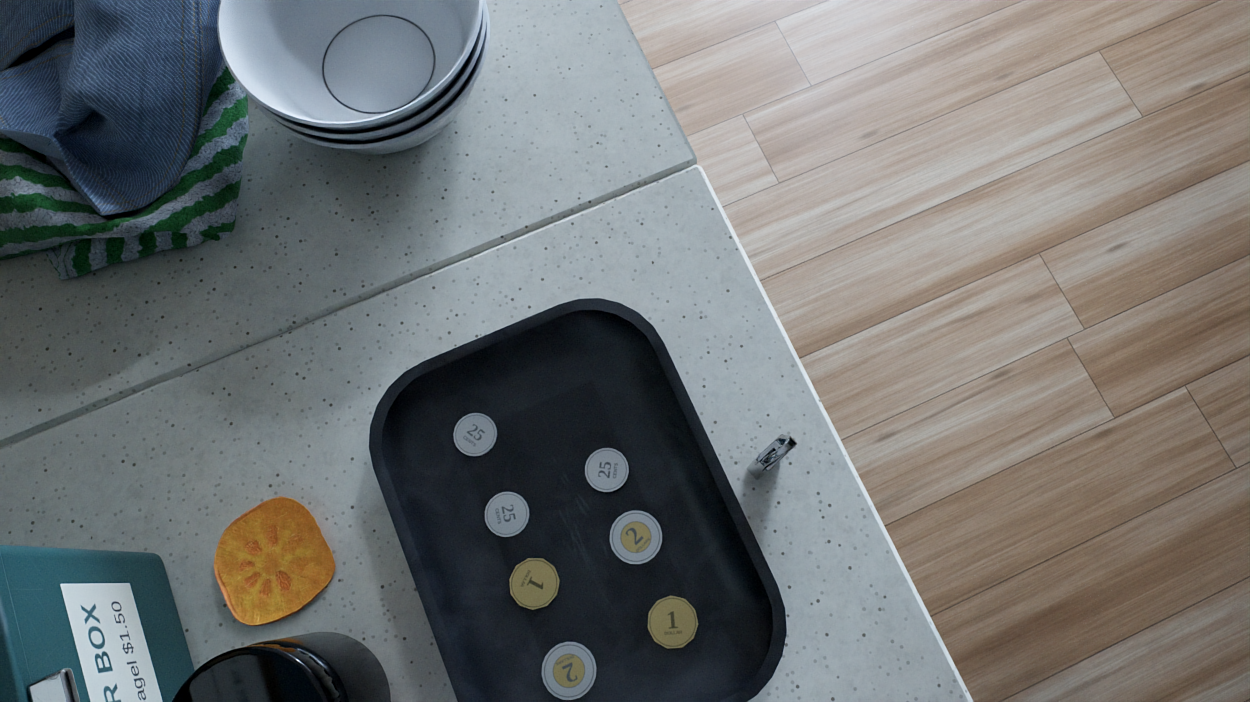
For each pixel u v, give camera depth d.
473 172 0.508
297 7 0.487
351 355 0.479
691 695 0.424
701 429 0.450
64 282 0.491
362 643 0.440
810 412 0.471
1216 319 1.446
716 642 0.435
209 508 0.457
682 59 1.577
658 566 0.446
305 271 0.492
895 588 0.446
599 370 0.473
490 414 0.466
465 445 0.460
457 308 0.486
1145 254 1.476
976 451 1.388
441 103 0.445
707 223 0.500
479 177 0.508
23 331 0.483
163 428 0.469
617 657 0.434
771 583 0.430
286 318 0.485
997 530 1.356
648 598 0.441
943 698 0.432
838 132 1.538
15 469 0.463
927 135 1.536
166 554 0.451
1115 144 1.531
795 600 0.445
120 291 0.489
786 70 1.571
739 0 1.609
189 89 0.447
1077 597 1.329
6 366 0.478
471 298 0.488
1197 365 1.425
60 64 0.474
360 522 0.455
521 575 0.442
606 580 0.444
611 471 0.457
